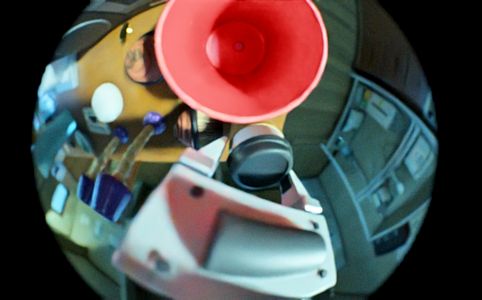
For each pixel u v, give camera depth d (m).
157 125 0.163
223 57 0.118
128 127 0.174
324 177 1.586
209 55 0.114
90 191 0.073
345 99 0.839
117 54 0.082
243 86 0.112
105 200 0.054
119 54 0.084
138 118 0.165
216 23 0.082
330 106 0.906
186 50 0.069
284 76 0.086
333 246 0.826
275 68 0.099
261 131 0.098
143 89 0.135
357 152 0.958
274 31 0.077
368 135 0.778
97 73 0.084
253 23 0.085
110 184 0.064
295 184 0.095
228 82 0.117
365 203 0.706
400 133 0.315
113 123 0.160
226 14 0.069
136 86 0.128
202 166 0.064
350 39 0.404
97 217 1.171
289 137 1.149
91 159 0.638
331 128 1.096
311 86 0.064
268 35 0.090
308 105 0.907
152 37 0.066
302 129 1.088
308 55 0.059
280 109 0.077
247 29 0.094
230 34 0.098
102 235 0.923
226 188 0.057
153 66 0.080
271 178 0.114
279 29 0.069
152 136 0.195
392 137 0.429
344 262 0.554
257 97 0.093
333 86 0.763
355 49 0.454
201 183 0.053
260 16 0.066
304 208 0.070
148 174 1.447
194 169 0.064
